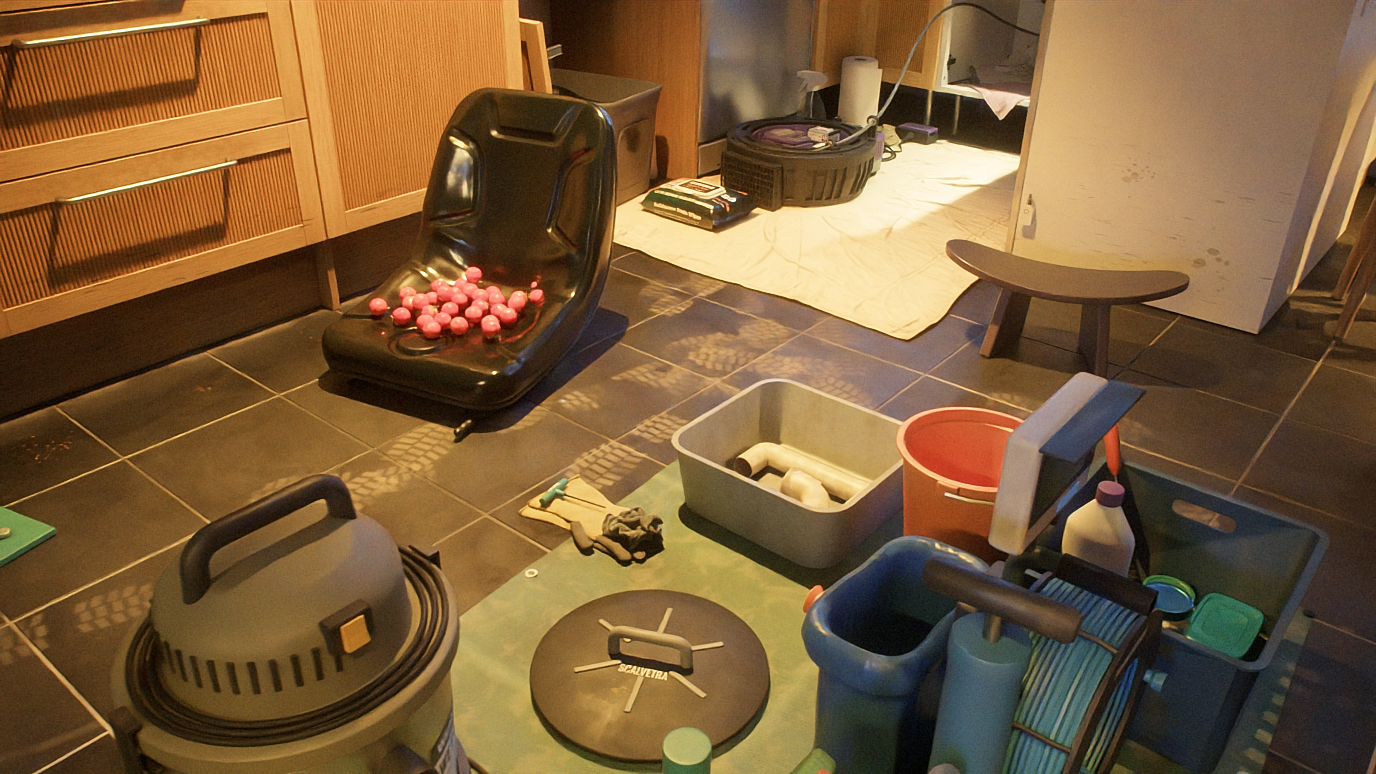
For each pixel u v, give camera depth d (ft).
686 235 9.411
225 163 6.759
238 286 7.458
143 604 5.014
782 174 9.925
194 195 6.797
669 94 10.529
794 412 6.212
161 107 6.466
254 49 6.801
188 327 7.266
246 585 3.019
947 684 2.872
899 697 3.727
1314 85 6.962
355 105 7.494
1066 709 3.263
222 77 6.703
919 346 7.544
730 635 4.742
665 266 8.816
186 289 7.169
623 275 8.634
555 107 7.169
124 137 6.341
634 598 4.972
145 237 6.648
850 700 3.752
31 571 5.220
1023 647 2.779
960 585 2.759
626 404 6.758
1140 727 4.272
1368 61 7.747
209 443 6.287
